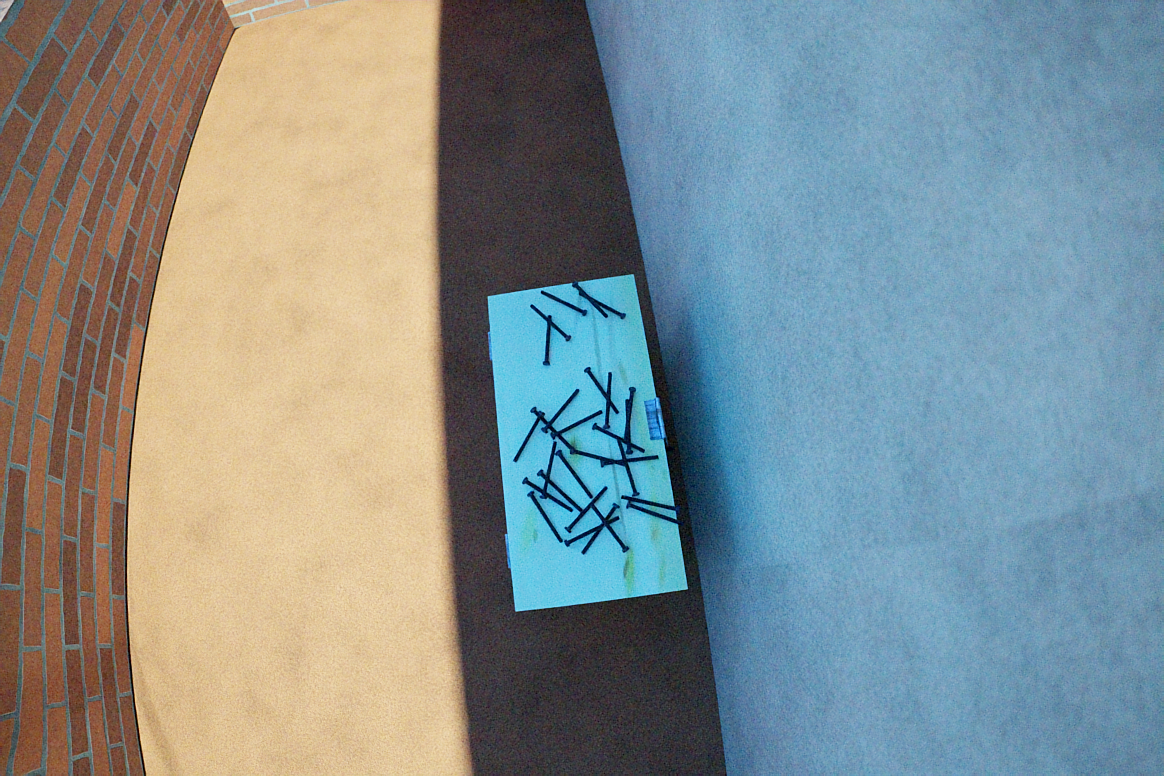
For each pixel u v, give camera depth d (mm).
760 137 732
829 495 664
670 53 1058
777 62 640
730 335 957
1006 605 365
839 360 614
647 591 928
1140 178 214
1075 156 256
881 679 552
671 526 957
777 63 640
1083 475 288
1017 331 345
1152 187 209
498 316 1105
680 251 1194
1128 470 248
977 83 328
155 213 1475
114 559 1182
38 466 937
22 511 864
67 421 1061
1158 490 224
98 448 1180
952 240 403
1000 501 376
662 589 927
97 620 1059
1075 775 266
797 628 775
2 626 750
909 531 503
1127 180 222
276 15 1896
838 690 651
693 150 1019
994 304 366
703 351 1116
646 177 1406
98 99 1101
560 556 958
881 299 519
